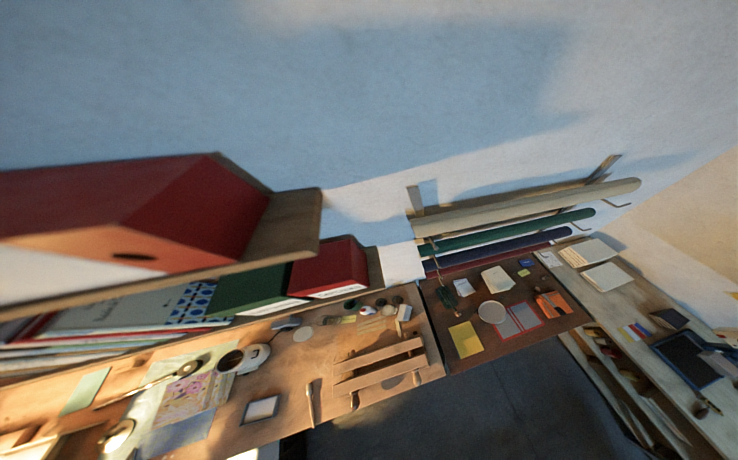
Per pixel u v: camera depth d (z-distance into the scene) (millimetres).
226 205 235
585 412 1360
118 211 153
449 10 202
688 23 284
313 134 273
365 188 393
